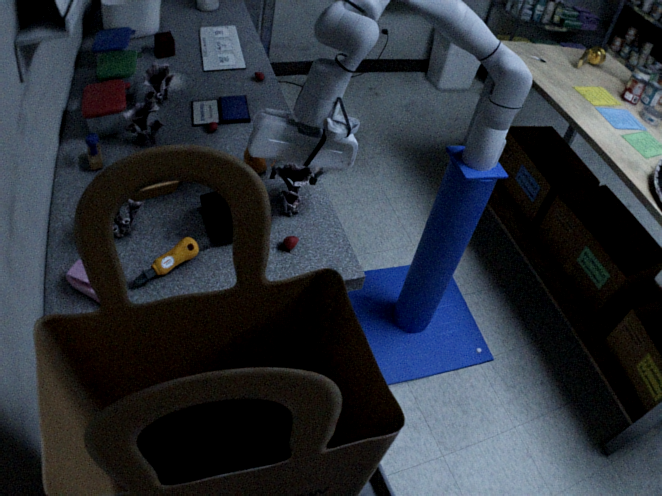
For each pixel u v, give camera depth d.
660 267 1.907
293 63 2.989
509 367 1.915
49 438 0.330
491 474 1.586
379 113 2.937
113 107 0.967
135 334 0.454
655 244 1.954
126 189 0.331
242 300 0.484
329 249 0.935
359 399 0.507
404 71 3.376
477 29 1.086
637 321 1.662
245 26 1.504
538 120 3.334
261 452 0.693
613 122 1.684
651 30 3.435
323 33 0.770
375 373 0.449
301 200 1.007
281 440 0.715
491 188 1.424
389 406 0.436
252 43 1.428
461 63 3.168
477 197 1.423
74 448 0.395
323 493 0.501
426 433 1.654
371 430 0.492
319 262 0.908
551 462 1.654
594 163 3.126
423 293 1.741
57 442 0.348
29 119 0.717
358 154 2.622
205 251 0.865
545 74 1.825
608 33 3.312
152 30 1.355
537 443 1.701
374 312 1.948
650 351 1.606
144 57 1.272
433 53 3.233
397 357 1.831
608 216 2.166
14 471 0.399
